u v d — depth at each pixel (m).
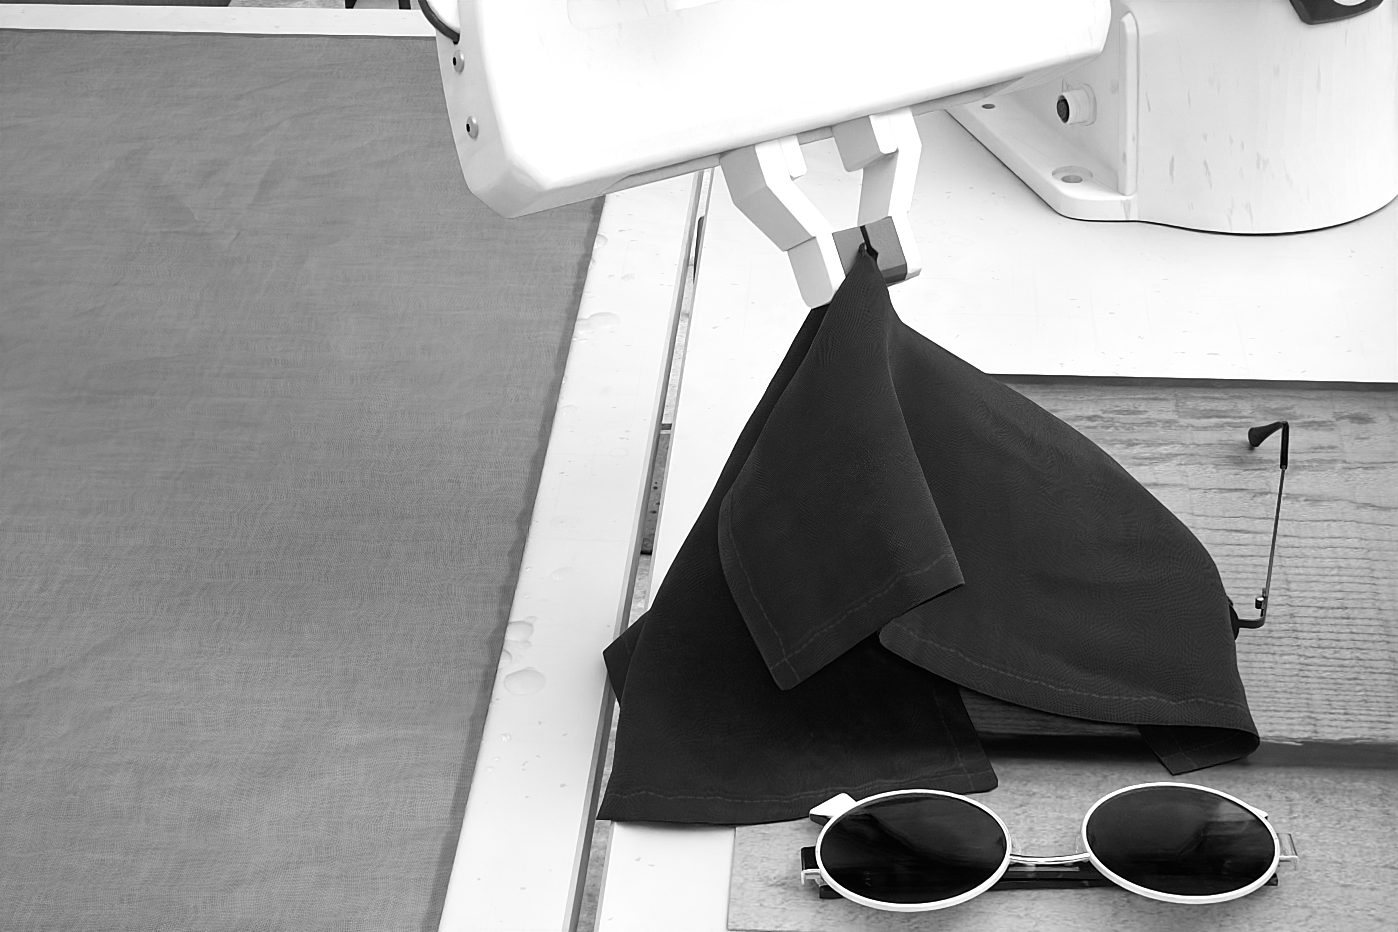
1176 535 0.829
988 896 0.757
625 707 0.803
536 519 0.931
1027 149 1.159
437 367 1.020
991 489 0.792
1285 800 0.792
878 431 0.734
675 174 0.754
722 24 0.734
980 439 0.787
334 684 0.847
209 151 1.190
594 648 0.865
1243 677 0.844
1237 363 1.017
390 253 1.102
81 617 0.881
